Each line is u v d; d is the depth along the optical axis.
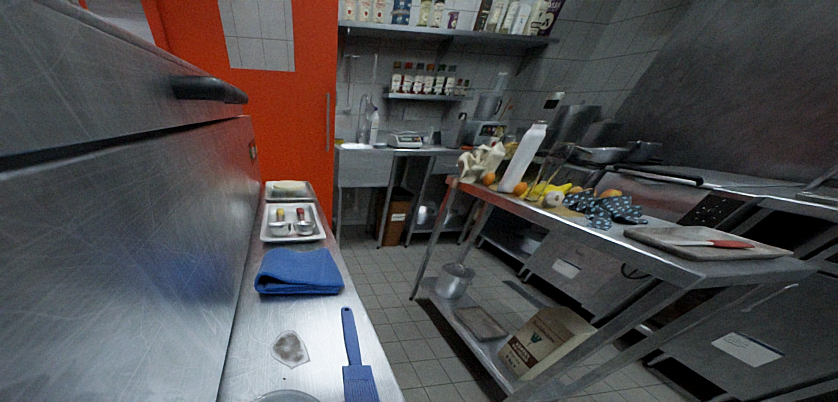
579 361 0.788
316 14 1.348
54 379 0.090
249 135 0.720
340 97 2.022
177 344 0.182
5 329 0.077
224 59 1.395
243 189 0.527
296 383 0.283
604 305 1.527
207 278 0.257
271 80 1.499
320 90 1.582
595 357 1.504
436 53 1.914
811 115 1.235
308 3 1.314
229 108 0.444
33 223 0.089
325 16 1.360
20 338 0.081
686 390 1.336
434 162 2.037
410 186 2.656
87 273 0.109
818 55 1.205
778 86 1.308
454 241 2.827
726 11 1.435
